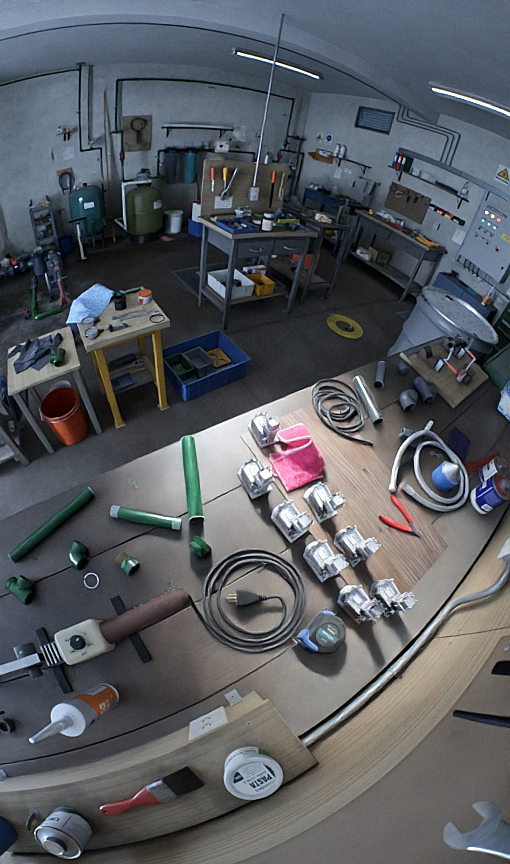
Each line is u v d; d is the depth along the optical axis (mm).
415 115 1907
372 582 579
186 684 437
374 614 481
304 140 3397
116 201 3234
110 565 549
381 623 529
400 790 139
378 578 585
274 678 458
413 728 248
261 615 529
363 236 3782
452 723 195
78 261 3098
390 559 612
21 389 1183
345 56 1007
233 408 1966
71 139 2155
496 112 796
